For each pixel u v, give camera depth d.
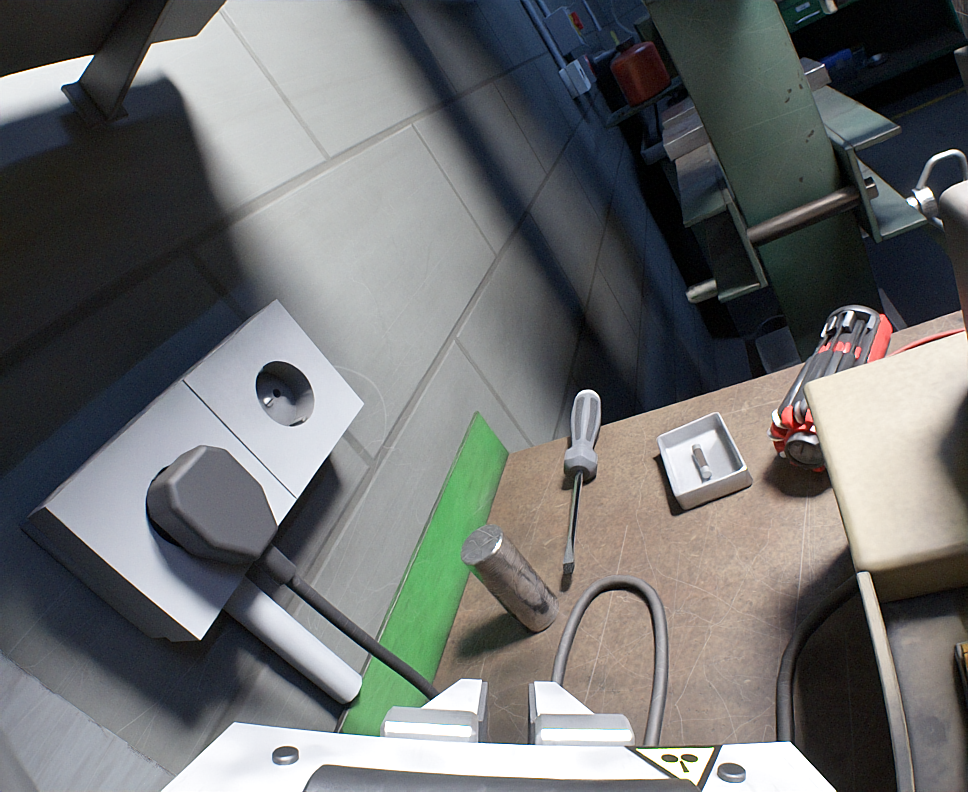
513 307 0.708
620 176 1.656
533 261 0.819
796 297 0.580
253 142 0.416
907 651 0.150
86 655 0.224
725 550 0.324
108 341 0.279
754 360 1.221
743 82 0.477
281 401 0.322
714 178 0.584
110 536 0.208
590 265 1.060
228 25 0.432
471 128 0.793
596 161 1.439
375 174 0.544
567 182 1.125
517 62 1.137
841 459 0.194
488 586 0.341
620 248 1.321
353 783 0.090
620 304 1.148
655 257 1.677
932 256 1.708
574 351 0.836
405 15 0.740
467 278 0.630
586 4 2.579
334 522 0.365
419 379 0.493
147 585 0.213
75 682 0.216
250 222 0.389
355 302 0.455
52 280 0.263
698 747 0.120
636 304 1.266
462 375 0.554
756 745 0.119
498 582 0.336
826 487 0.315
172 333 0.312
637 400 1.023
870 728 0.206
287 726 0.289
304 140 0.469
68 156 0.287
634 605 0.331
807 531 0.301
